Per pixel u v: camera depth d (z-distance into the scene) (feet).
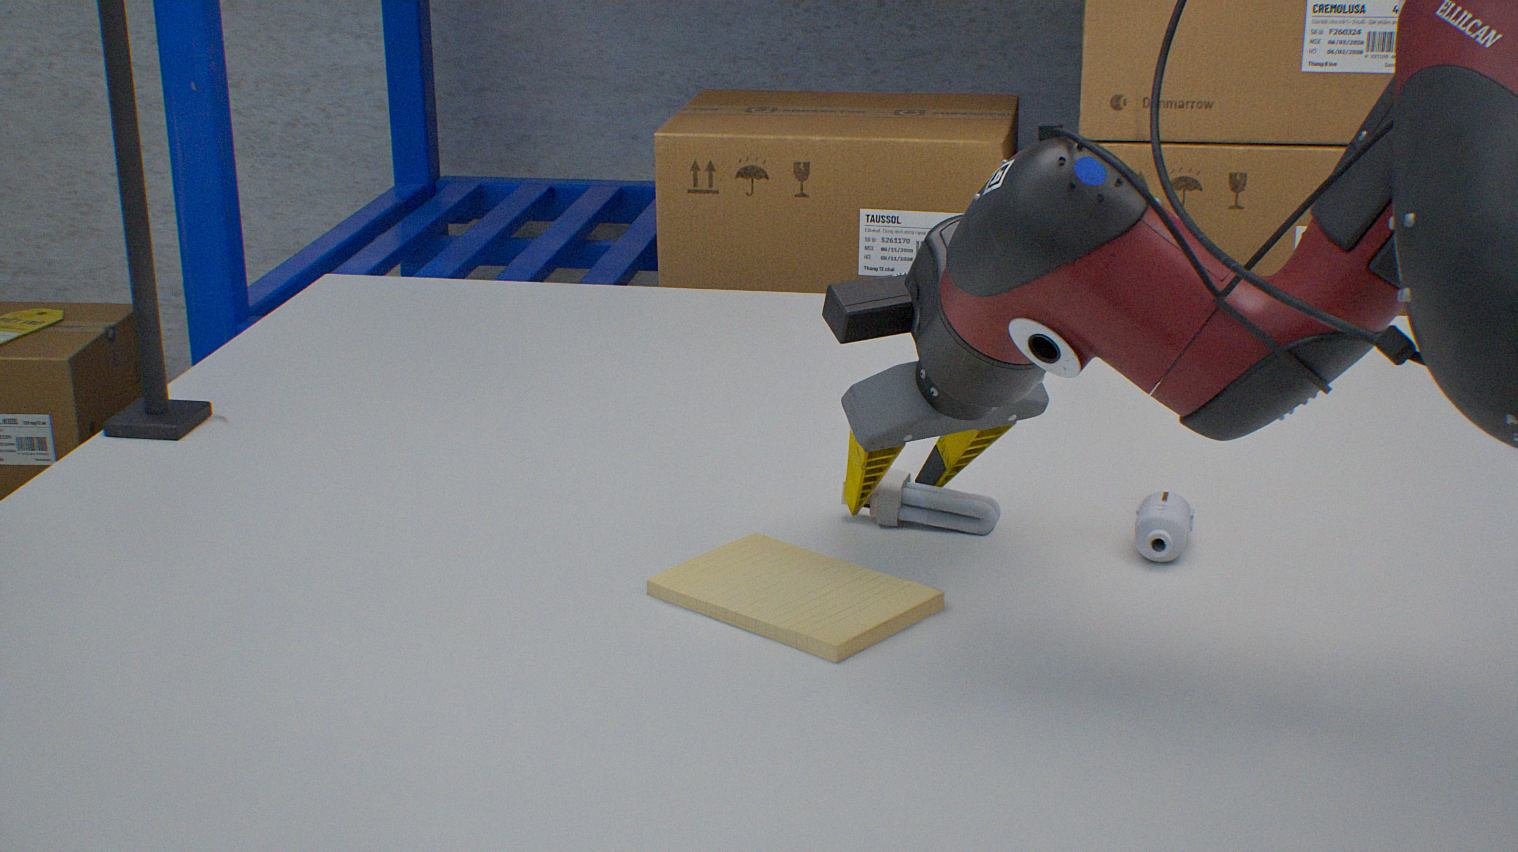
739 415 5.373
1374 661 3.999
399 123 8.988
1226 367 3.670
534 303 6.362
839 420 5.329
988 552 4.515
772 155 6.683
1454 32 2.506
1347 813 3.469
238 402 5.514
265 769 3.649
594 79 9.126
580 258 8.322
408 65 8.898
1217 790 3.544
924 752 3.678
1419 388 5.515
